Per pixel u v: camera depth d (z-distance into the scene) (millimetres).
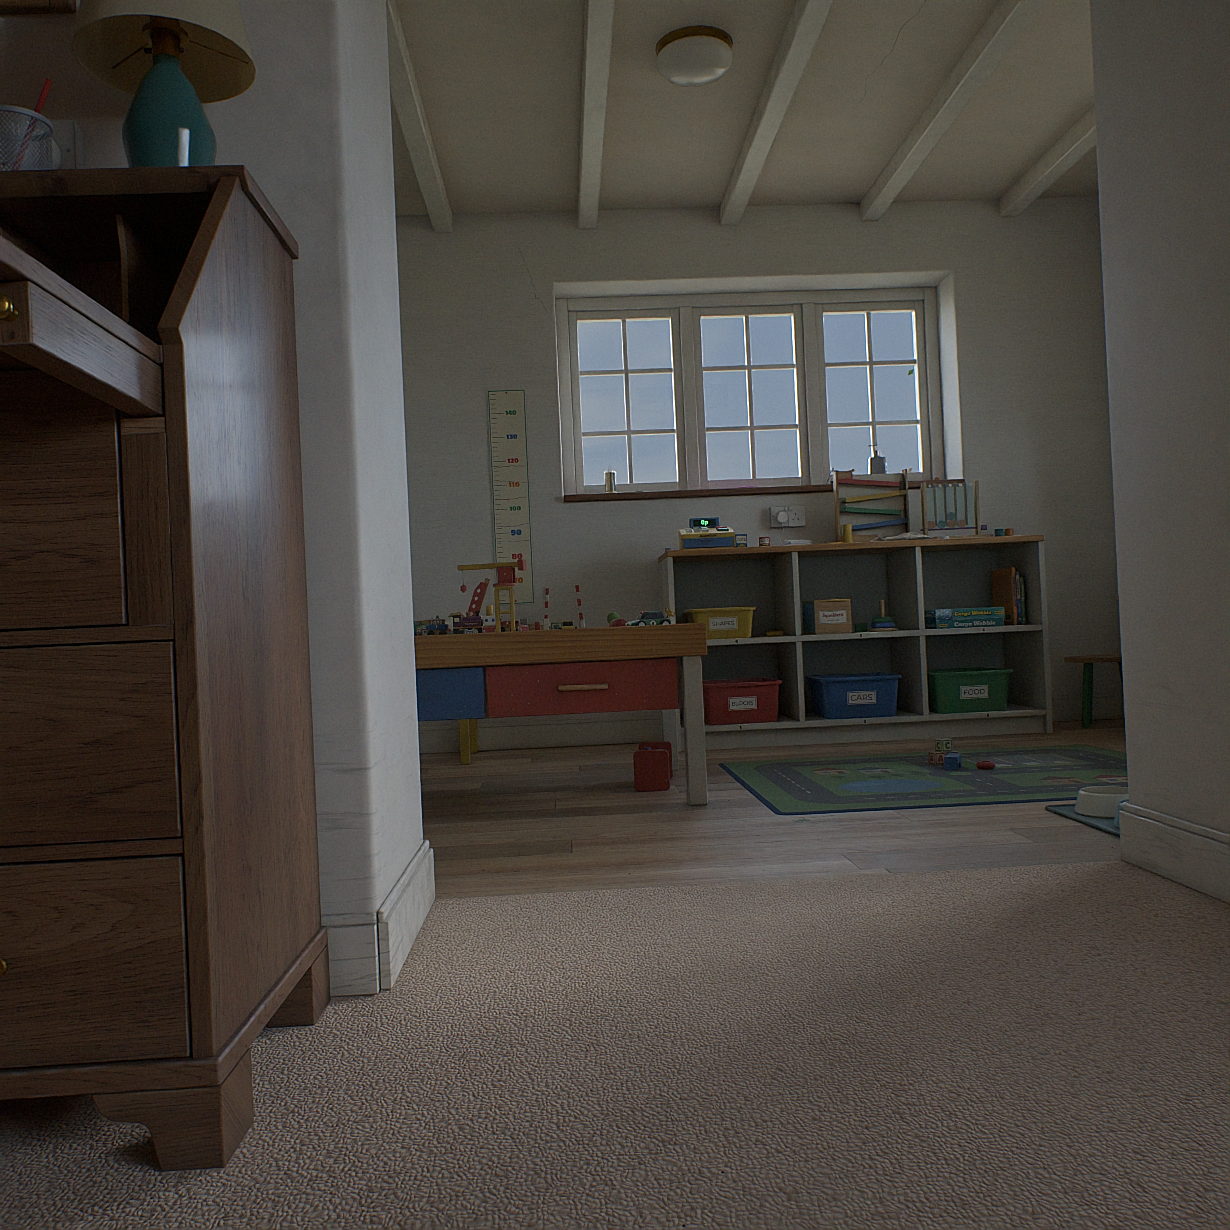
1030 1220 846
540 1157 983
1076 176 4381
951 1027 1247
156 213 1278
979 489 4568
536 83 3442
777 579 4421
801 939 1617
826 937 1622
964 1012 1292
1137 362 1921
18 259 742
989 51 3223
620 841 2426
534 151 3928
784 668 4362
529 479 4481
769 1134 1007
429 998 1429
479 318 4478
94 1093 986
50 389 995
